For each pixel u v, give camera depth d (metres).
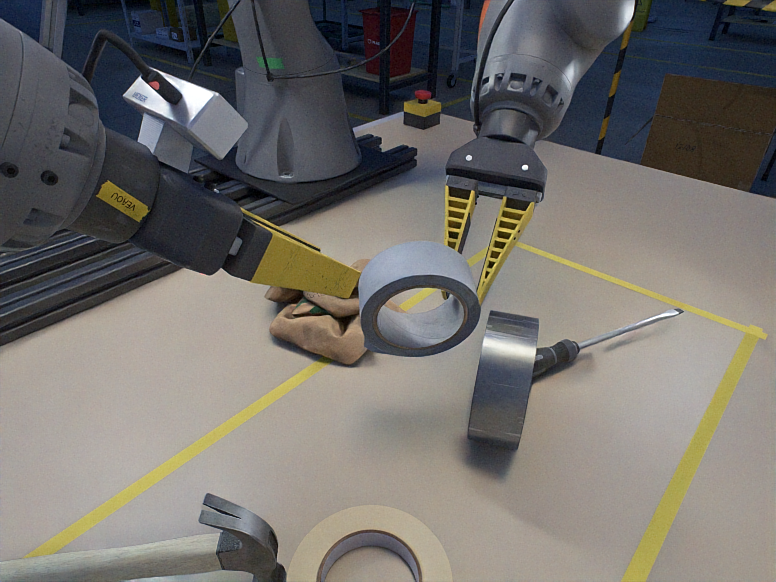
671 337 0.741
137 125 3.521
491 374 0.509
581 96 4.334
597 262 0.896
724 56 5.618
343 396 0.636
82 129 0.254
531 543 0.494
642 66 5.211
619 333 0.707
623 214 1.041
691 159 2.535
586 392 0.651
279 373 0.665
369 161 1.106
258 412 0.613
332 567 0.472
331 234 0.952
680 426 0.612
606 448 0.584
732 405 0.641
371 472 0.551
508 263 0.887
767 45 6.103
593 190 1.129
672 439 0.597
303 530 0.499
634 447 0.586
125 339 0.710
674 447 0.588
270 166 1.002
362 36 5.098
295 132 0.981
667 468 0.565
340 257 0.890
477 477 0.550
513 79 0.551
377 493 0.532
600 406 0.633
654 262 0.900
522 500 0.530
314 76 0.930
